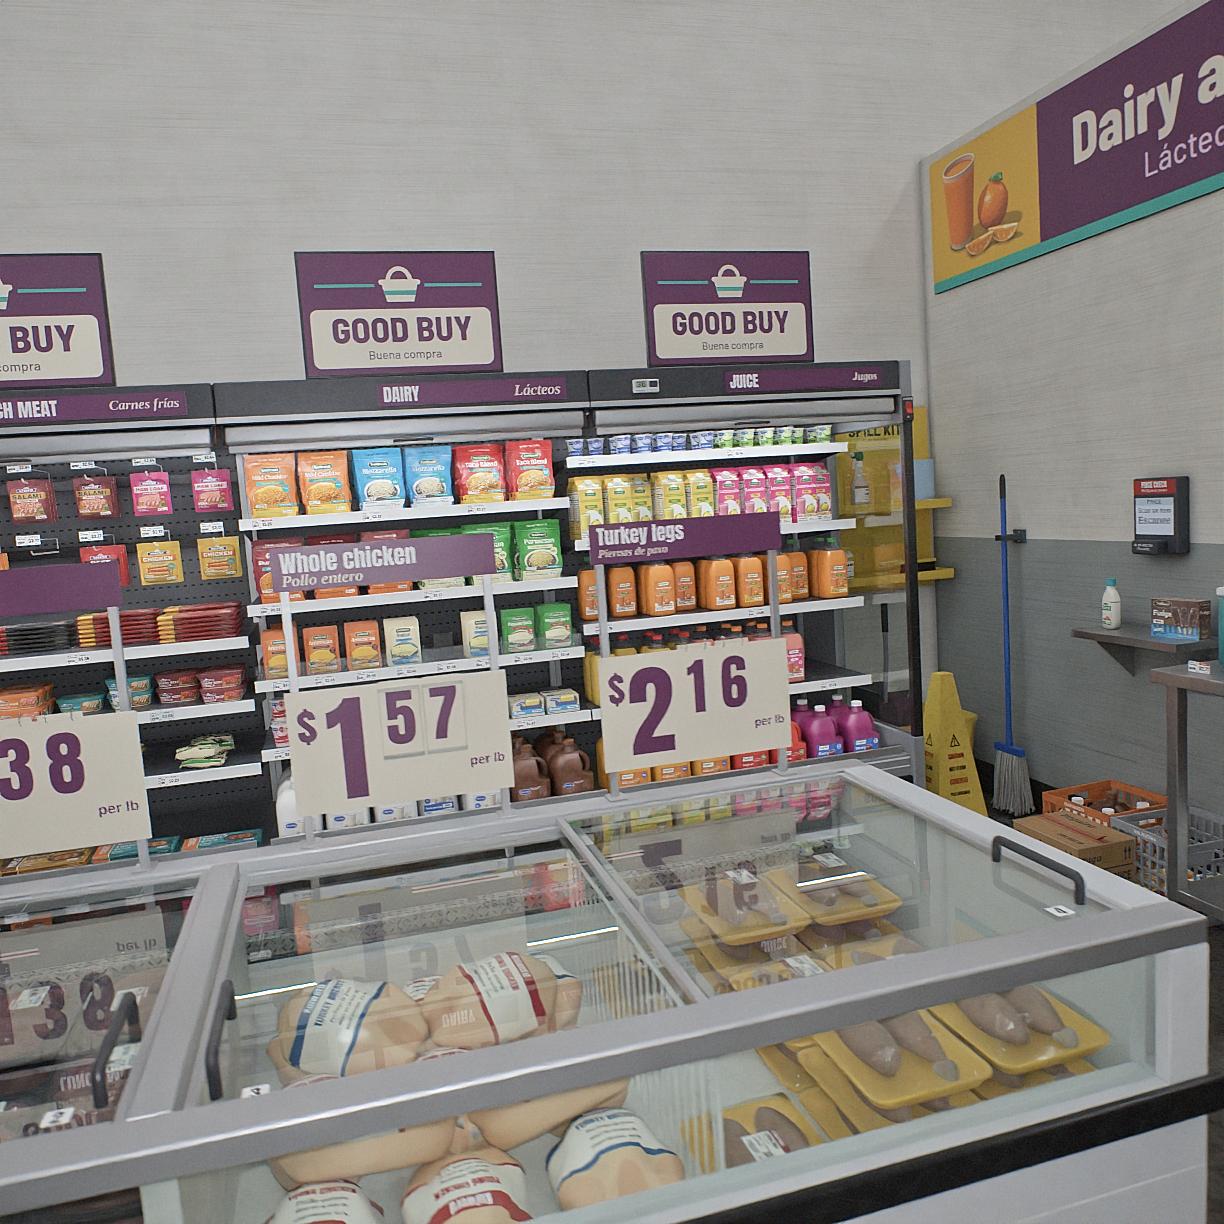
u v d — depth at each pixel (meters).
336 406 3.165
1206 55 3.212
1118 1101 1.377
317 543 3.613
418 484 3.740
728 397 3.517
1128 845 3.313
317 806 1.997
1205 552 3.431
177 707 3.444
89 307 3.081
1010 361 4.307
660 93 4.423
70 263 3.056
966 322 4.572
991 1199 1.342
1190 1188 1.441
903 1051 1.423
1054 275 4.000
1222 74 3.163
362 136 4.099
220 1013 1.263
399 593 3.613
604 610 2.128
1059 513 4.108
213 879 1.837
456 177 4.215
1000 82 4.879
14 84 3.743
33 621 3.804
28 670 3.813
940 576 4.775
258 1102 1.112
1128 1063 1.472
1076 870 1.602
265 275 4.044
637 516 3.996
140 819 1.908
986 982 1.309
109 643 3.535
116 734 1.883
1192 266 3.365
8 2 3.713
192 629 3.464
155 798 3.978
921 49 4.749
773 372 3.555
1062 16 4.943
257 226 4.020
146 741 3.951
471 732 2.069
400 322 3.340
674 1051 1.193
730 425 3.561
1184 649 3.331
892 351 4.842
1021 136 4.081
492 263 3.405
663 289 3.577
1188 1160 1.435
